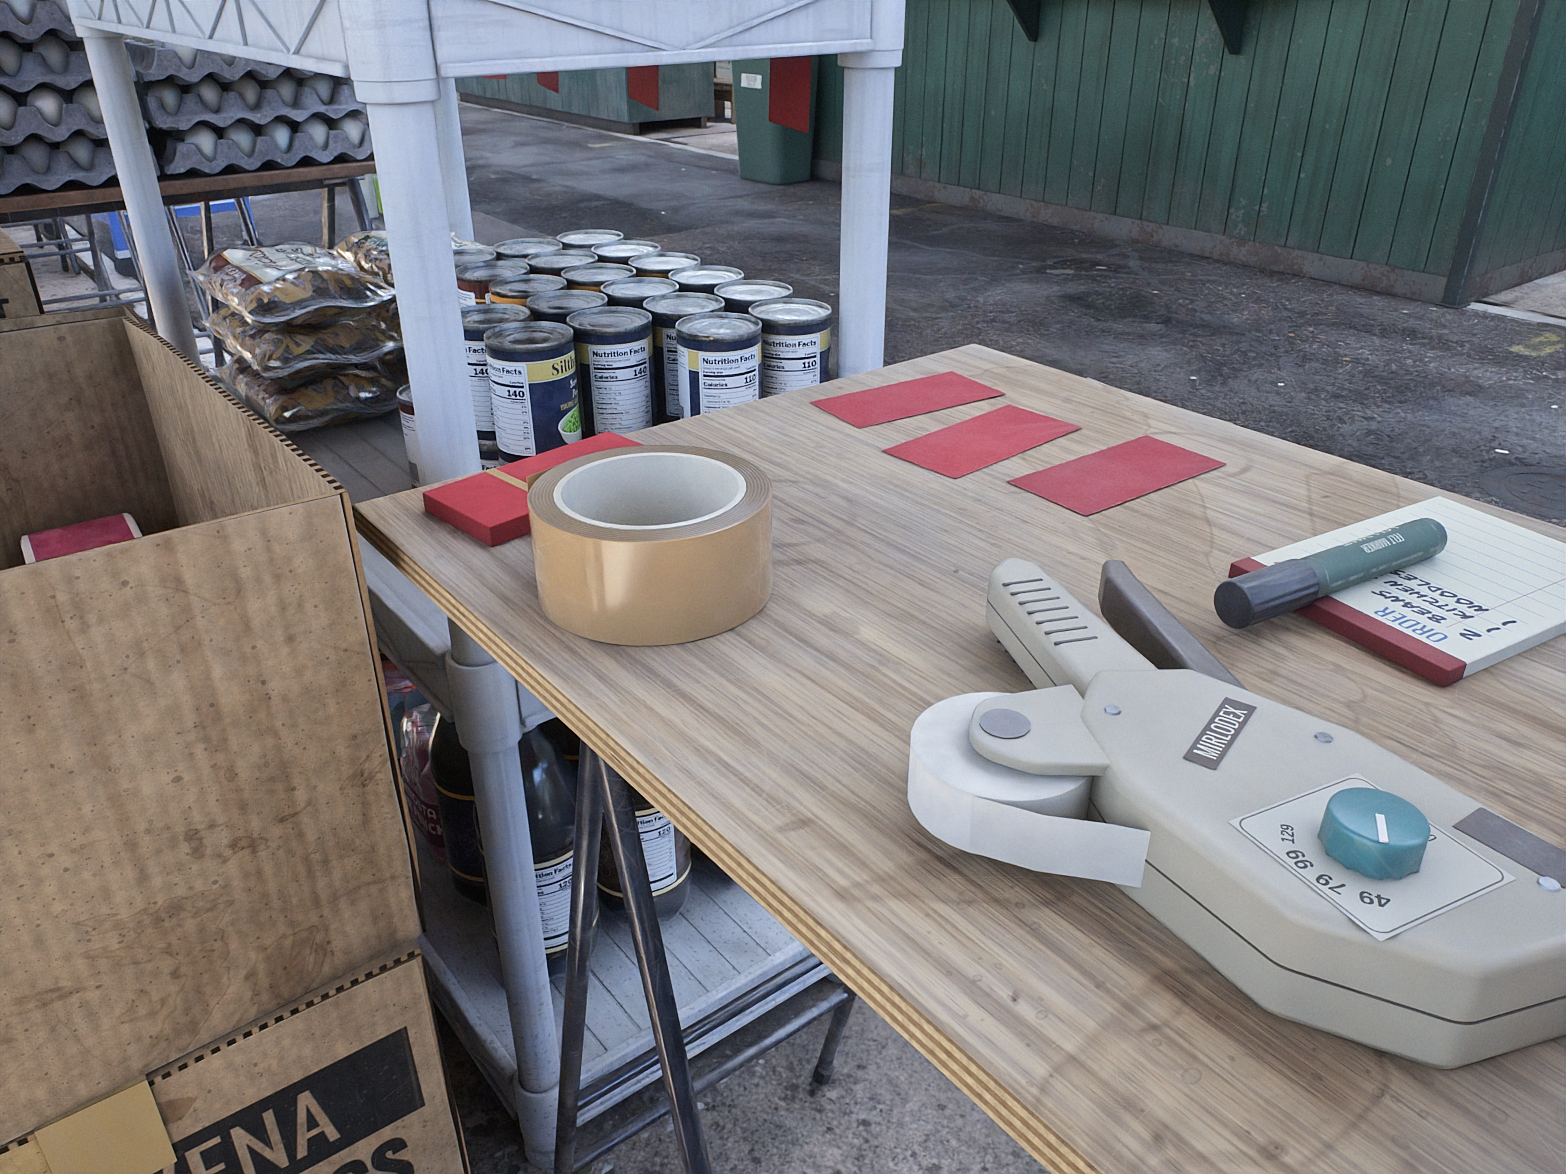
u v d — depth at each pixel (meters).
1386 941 0.289
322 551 0.532
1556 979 0.290
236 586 0.514
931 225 4.870
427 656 0.890
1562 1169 0.274
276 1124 0.629
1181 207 4.380
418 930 0.651
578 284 1.058
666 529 0.470
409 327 0.726
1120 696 0.381
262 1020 0.602
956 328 3.534
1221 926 0.319
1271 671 0.465
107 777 0.509
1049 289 3.939
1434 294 3.759
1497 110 3.468
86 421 0.795
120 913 0.535
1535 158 3.688
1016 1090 0.294
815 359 0.960
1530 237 3.885
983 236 4.678
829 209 5.181
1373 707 0.442
